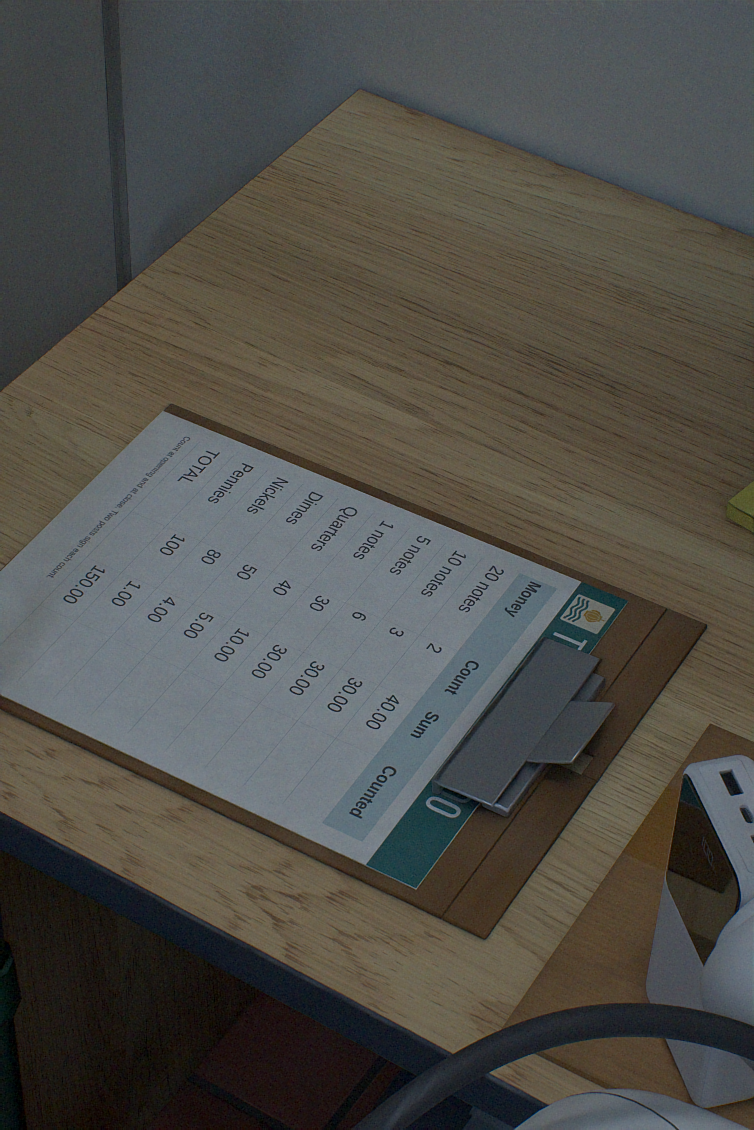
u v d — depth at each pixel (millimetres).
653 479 1358
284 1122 1934
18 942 1616
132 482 1339
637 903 1144
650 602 1286
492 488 1349
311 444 1371
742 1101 1070
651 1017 577
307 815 1177
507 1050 561
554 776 1200
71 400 1392
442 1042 1092
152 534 1311
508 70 1552
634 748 1218
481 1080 1085
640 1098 608
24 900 1600
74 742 1208
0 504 1330
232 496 1333
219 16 1658
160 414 1379
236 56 1671
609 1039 1091
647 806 1192
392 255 1494
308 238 1504
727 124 1486
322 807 1181
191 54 1693
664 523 1333
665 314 1460
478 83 1571
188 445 1362
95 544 1304
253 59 1664
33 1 1632
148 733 1211
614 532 1327
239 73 1678
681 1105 607
